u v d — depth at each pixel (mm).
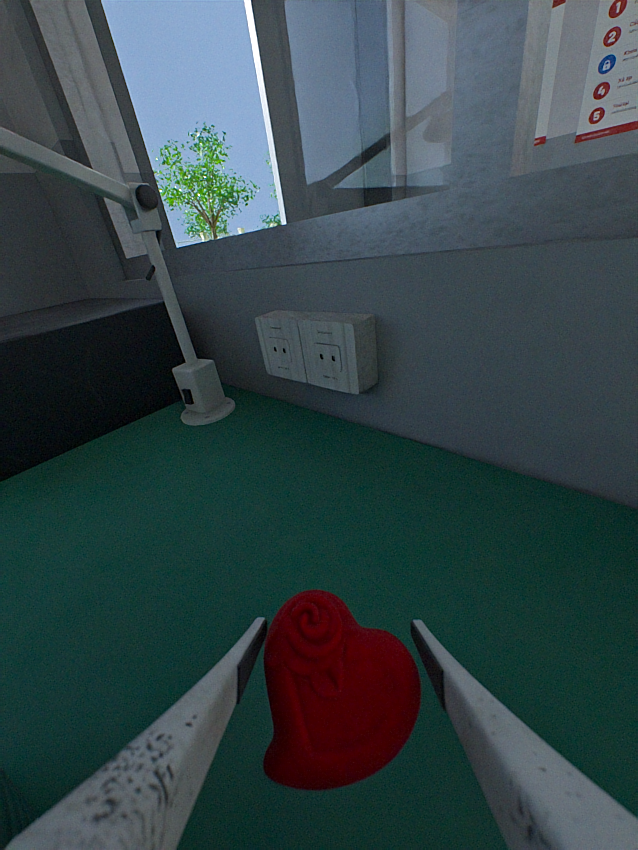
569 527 260
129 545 311
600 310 242
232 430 480
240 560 278
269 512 323
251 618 233
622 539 245
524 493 298
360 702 105
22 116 789
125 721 190
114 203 776
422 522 286
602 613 203
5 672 223
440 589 232
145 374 583
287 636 114
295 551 278
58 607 263
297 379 458
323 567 261
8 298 928
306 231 422
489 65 243
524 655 191
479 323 304
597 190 236
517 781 58
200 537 307
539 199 259
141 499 369
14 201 889
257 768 165
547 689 176
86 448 496
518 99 241
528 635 199
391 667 110
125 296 861
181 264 661
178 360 621
